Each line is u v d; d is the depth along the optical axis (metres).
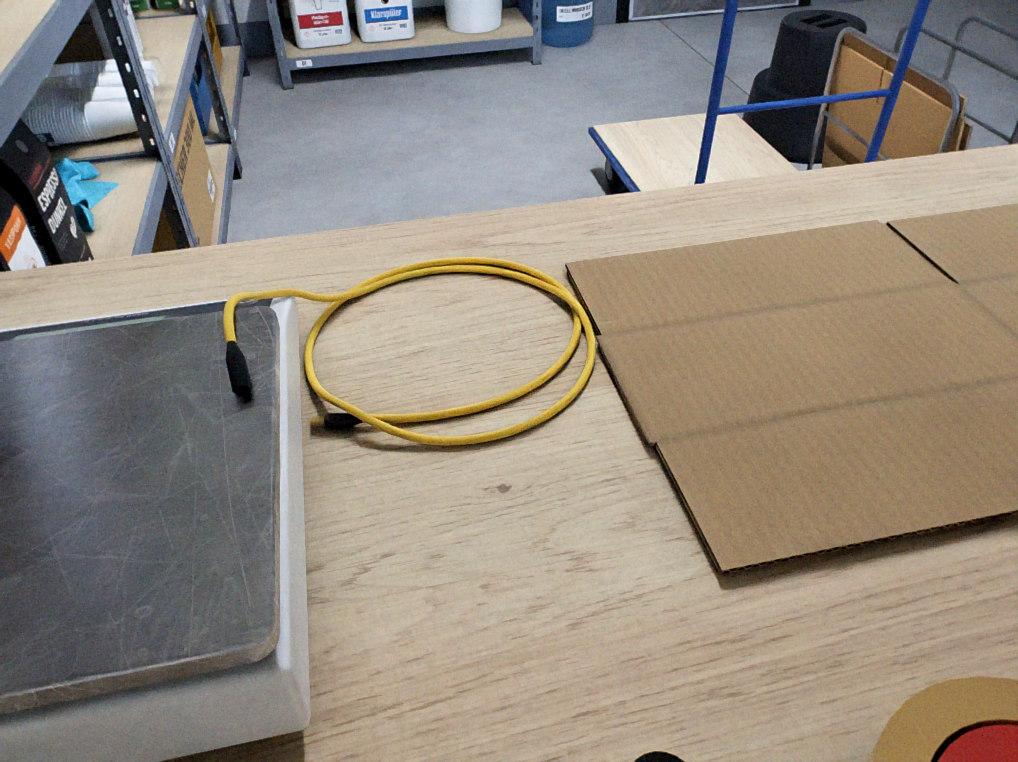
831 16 2.677
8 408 0.384
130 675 0.280
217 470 0.350
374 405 0.493
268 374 0.399
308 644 0.369
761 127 2.759
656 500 0.430
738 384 0.489
